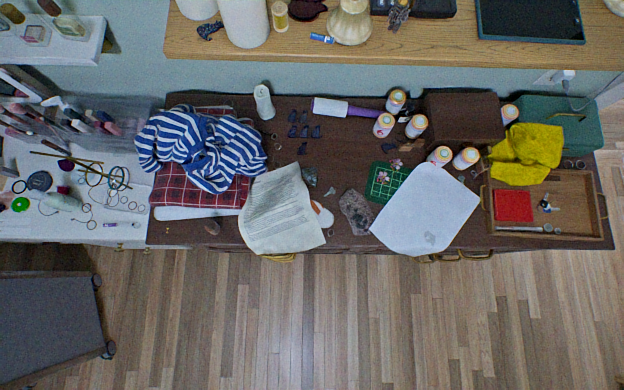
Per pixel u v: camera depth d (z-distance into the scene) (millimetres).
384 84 998
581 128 925
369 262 1739
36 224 1002
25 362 1101
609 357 1655
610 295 1734
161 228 902
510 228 912
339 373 1598
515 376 1619
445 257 1758
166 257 1713
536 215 938
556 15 574
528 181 953
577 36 564
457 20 576
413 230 922
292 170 939
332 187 944
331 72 940
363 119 1006
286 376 1587
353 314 1670
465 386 1600
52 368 1189
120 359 1584
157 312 1643
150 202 846
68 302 1390
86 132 942
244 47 546
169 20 558
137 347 1600
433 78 964
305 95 1064
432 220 931
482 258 1031
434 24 573
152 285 1675
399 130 1000
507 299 1712
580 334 1679
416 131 941
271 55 549
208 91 1046
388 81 982
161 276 1688
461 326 1671
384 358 1621
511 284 1732
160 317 1637
